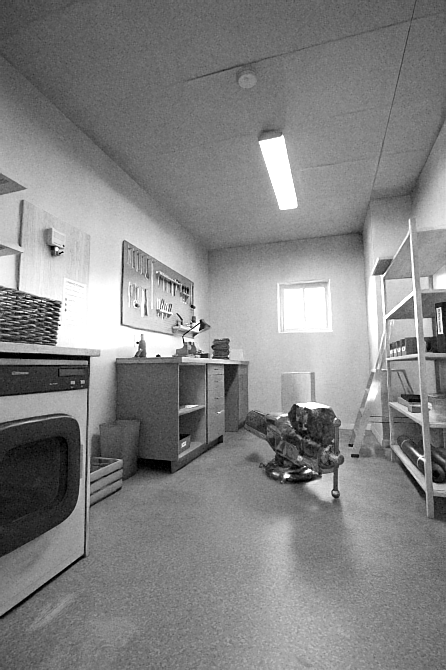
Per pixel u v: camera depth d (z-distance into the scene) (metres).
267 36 1.818
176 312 3.984
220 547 1.526
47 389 1.284
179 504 2.018
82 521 1.439
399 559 1.405
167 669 0.895
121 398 2.797
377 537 1.593
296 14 1.698
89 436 1.503
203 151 2.812
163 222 3.795
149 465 2.840
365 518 1.798
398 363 3.421
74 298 2.379
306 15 1.703
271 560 1.417
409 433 3.335
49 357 1.600
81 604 1.151
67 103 2.270
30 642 0.984
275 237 4.711
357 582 1.259
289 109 2.346
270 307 4.837
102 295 2.713
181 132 2.578
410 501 2.012
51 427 1.252
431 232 1.950
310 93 2.210
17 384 1.159
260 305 4.884
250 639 0.997
